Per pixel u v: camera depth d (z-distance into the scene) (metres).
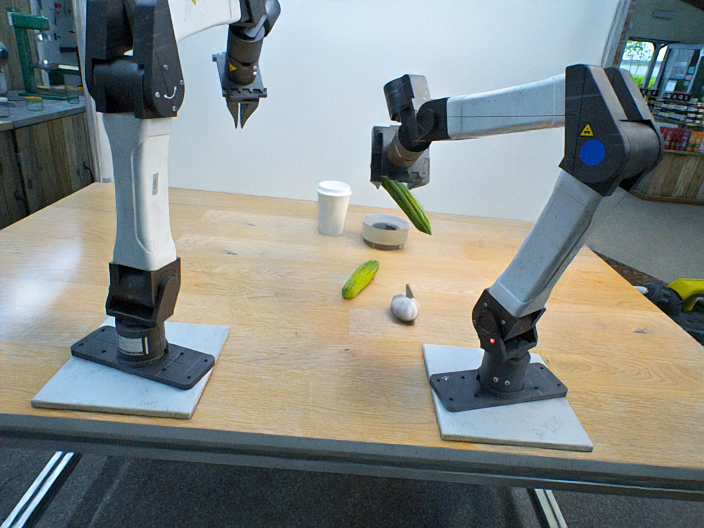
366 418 0.623
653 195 5.718
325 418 0.616
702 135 5.440
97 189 1.367
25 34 2.771
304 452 0.608
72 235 1.060
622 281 1.121
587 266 1.186
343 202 1.171
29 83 2.858
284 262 1.037
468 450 0.591
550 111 0.525
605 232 4.397
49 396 0.590
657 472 0.602
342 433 0.595
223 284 0.919
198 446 0.619
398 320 0.859
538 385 0.689
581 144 0.486
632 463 0.597
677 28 9.305
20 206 2.303
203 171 1.431
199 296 0.869
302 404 0.635
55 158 2.550
